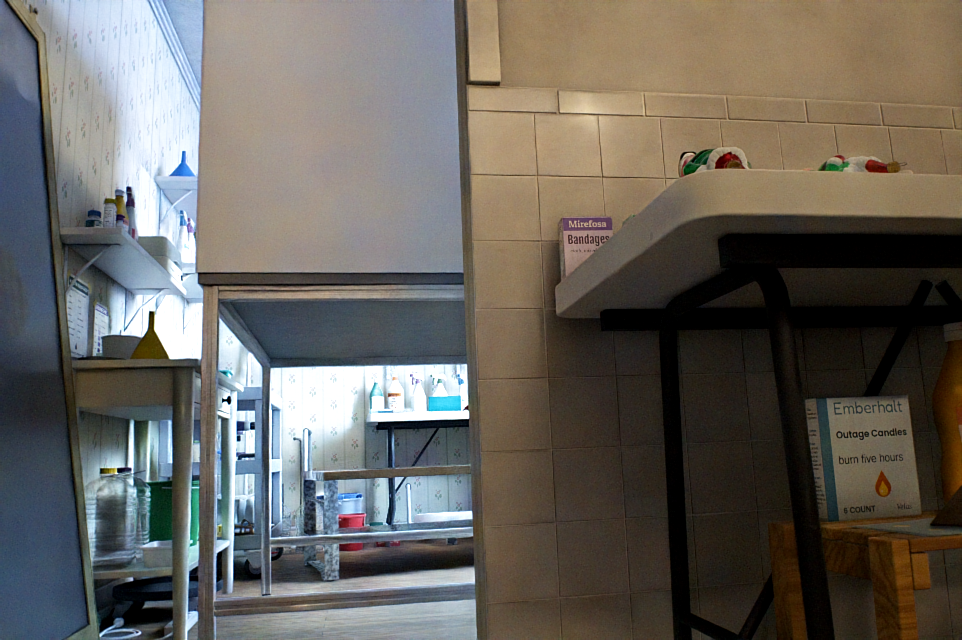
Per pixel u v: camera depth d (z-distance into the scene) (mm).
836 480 886
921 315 1234
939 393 928
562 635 1160
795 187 718
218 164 1733
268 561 2837
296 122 1781
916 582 688
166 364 2271
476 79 1288
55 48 2322
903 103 1433
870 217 728
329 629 2288
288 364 2973
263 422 2919
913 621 681
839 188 725
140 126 3262
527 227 1264
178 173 3533
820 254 775
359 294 1755
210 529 1613
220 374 2651
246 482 4671
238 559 4026
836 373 1304
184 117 4108
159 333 3553
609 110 1323
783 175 718
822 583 747
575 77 1335
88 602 1916
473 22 1306
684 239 781
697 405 1256
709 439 1249
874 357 1320
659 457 1231
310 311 2051
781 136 1368
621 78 1348
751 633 904
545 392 1221
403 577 3236
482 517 1180
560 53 1338
